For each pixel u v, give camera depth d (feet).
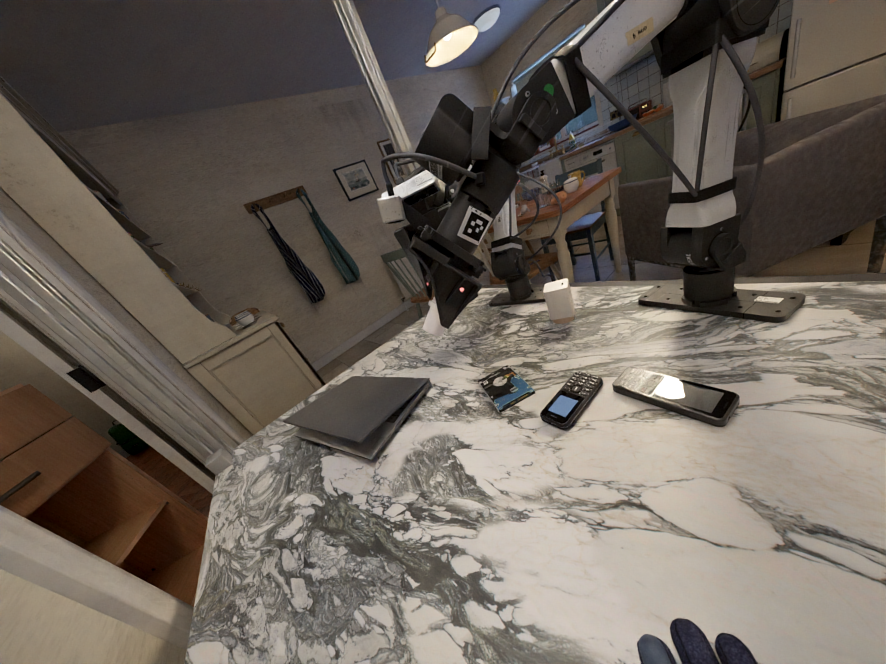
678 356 1.346
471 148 0.979
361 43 2.467
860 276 1.332
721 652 0.589
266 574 1.241
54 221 3.654
